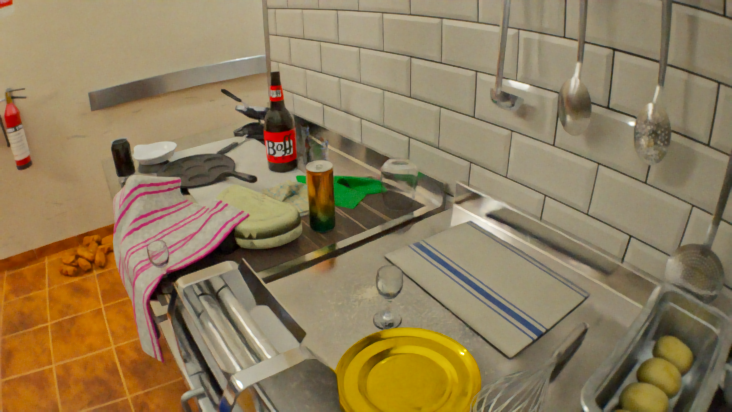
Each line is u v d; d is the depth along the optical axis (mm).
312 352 411
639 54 533
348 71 1228
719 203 429
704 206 487
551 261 765
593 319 606
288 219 867
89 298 2029
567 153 716
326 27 1255
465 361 560
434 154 1029
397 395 526
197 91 2637
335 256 892
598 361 523
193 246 845
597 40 592
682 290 491
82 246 2492
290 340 423
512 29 739
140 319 787
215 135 1567
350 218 994
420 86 1002
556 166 742
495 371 546
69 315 1892
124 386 1521
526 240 827
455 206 982
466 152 937
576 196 718
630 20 524
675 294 495
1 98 1914
